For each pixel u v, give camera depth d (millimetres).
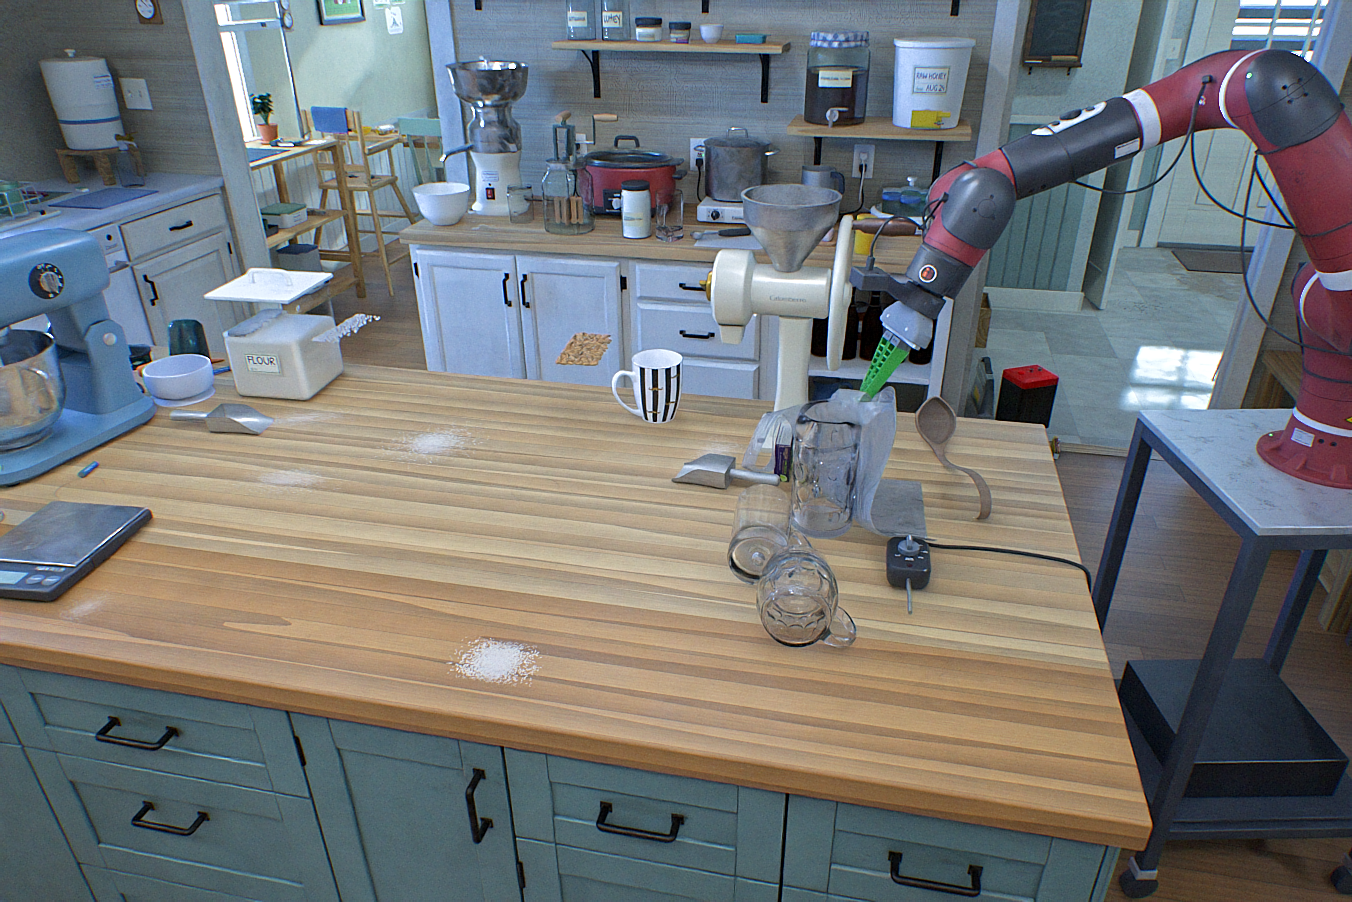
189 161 3778
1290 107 1194
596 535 1444
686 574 1353
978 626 1248
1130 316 4990
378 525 1469
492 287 3109
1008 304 5102
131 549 1407
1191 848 1995
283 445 1710
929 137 2892
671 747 1055
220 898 1429
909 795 1010
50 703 1292
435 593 1311
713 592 1315
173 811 1355
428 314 3201
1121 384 4188
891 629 1242
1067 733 1075
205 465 1641
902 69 2879
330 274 1900
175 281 3589
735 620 1259
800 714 1102
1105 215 5015
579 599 1299
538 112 3392
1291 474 1596
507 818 1194
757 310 1608
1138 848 979
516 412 1837
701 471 1559
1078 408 3962
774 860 1127
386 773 1212
